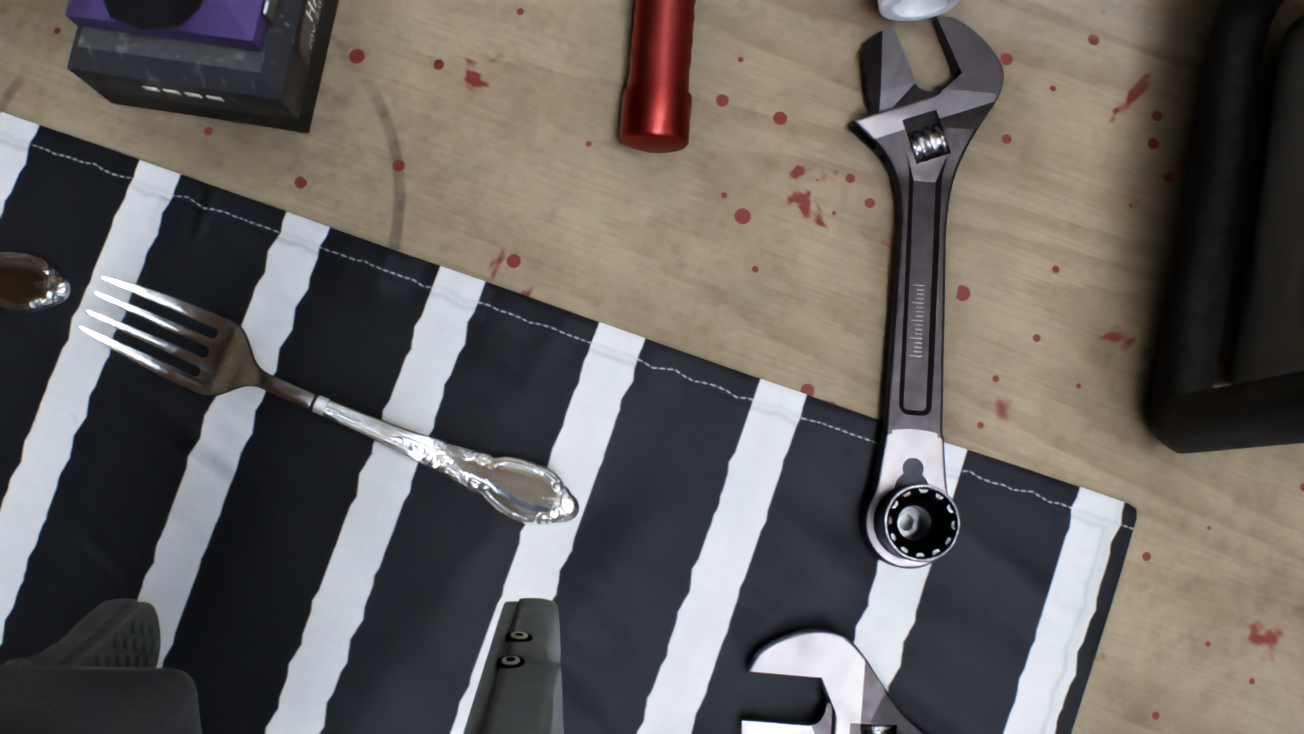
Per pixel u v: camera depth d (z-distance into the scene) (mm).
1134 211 426
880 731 391
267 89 384
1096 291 422
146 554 407
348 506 410
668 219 425
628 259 423
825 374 418
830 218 425
